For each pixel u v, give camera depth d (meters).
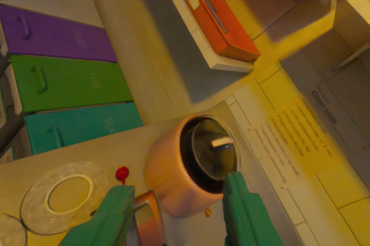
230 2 0.657
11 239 0.205
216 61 0.384
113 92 0.737
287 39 0.568
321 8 0.533
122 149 0.342
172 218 0.341
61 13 0.773
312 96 0.519
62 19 0.760
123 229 0.091
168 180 0.306
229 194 0.103
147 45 0.816
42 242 0.224
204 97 0.678
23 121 0.553
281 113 0.551
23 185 0.237
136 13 0.858
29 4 0.700
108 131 0.639
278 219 0.532
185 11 0.424
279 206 0.533
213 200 0.319
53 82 0.604
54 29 0.711
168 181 0.305
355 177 0.469
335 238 0.480
